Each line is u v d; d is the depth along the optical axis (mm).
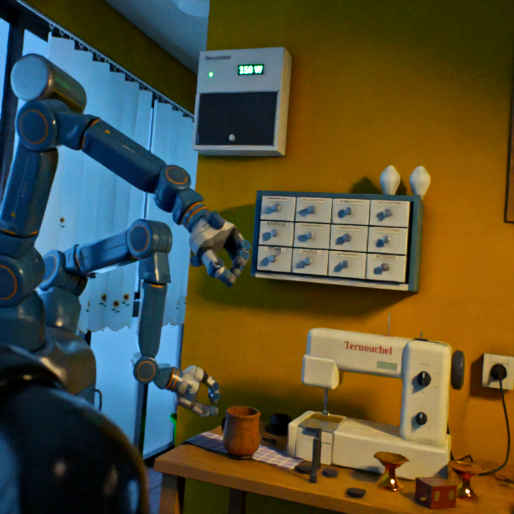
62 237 2829
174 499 1369
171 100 3701
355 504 1211
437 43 1779
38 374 436
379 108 1826
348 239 1627
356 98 1853
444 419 1396
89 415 391
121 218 3245
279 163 1925
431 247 1746
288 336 1877
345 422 1547
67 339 1597
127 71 3240
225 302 1958
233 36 2012
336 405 1811
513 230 1673
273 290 1904
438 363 1402
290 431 1478
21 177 1282
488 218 1698
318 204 1686
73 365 1464
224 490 1916
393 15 1830
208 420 1951
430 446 1382
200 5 2988
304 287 1870
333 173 1862
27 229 1319
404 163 1789
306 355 1530
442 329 1720
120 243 1591
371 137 1828
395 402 1752
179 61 4024
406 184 1783
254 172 1953
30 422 383
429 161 1764
